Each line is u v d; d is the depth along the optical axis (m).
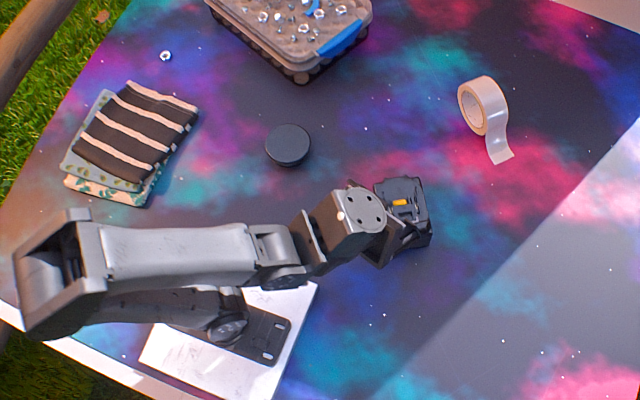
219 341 0.830
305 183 0.959
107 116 0.961
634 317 0.895
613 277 0.918
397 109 1.014
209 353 0.839
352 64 1.046
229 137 0.985
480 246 0.930
